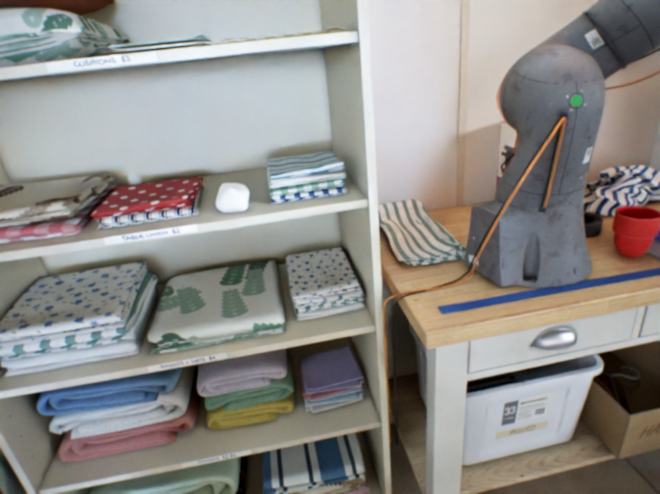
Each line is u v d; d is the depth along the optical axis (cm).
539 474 111.8
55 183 99.6
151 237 79.9
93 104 104.2
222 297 106.8
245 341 96.0
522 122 77.8
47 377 90.1
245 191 83.4
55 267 118.5
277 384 111.1
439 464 95.8
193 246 123.2
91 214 82.1
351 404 115.8
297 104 112.8
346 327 97.2
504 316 78.8
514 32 116.1
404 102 118.5
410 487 134.7
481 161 129.6
